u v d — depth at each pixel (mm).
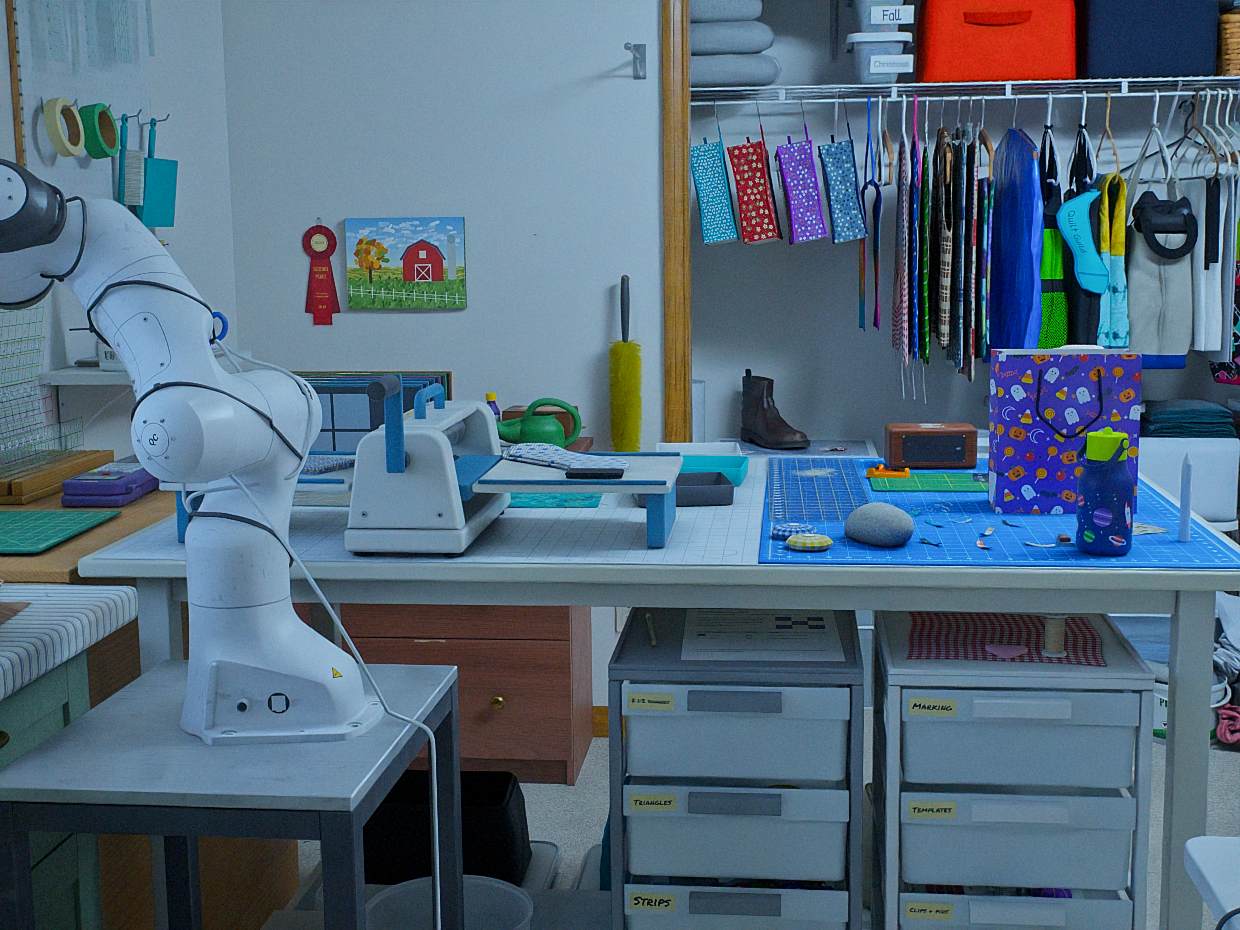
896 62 4283
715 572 2052
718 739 2102
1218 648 4251
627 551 2138
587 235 4076
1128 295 4128
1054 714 2024
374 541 2103
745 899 2103
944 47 4261
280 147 4123
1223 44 4209
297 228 4149
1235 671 4150
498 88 4044
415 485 2086
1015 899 2086
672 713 2096
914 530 2242
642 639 2242
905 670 2058
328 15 4061
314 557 2124
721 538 2217
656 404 4122
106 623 1954
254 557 1746
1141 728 2038
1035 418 2340
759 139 4712
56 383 3094
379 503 2095
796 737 2091
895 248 4447
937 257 4251
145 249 1766
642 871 2141
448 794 2018
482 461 2327
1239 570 1989
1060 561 2033
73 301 3252
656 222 4053
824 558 2066
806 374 4799
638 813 2121
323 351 4191
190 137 3878
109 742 1743
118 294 1741
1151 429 4384
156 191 3512
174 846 2073
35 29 3044
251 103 4114
